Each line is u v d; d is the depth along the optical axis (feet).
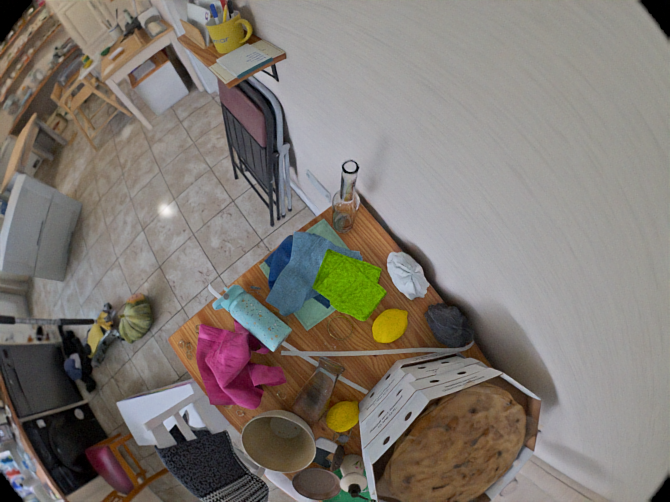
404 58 0.786
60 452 1.663
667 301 0.276
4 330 2.433
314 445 1.625
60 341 4.037
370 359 2.051
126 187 4.888
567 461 1.404
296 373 2.019
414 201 1.612
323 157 2.444
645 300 0.389
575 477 1.270
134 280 4.496
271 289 2.113
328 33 0.957
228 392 1.717
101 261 4.545
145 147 5.094
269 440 1.806
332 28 0.905
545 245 0.831
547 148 0.568
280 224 4.751
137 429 3.217
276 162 3.043
